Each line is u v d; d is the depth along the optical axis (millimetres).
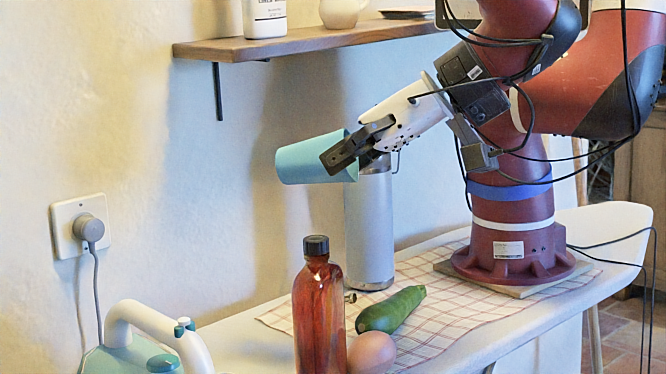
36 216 1236
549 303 1399
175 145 1379
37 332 1265
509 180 1432
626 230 1728
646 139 3403
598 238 1689
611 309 3556
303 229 1600
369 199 1421
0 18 1158
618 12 1238
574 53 1275
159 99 1346
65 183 1259
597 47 1252
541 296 1418
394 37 1467
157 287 1397
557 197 2190
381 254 1449
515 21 1054
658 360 3118
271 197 1535
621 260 1570
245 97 1461
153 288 1392
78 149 1265
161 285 1402
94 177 1290
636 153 3444
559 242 1498
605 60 1240
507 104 1127
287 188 1557
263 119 1495
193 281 1445
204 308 1470
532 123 1075
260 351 1275
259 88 1478
